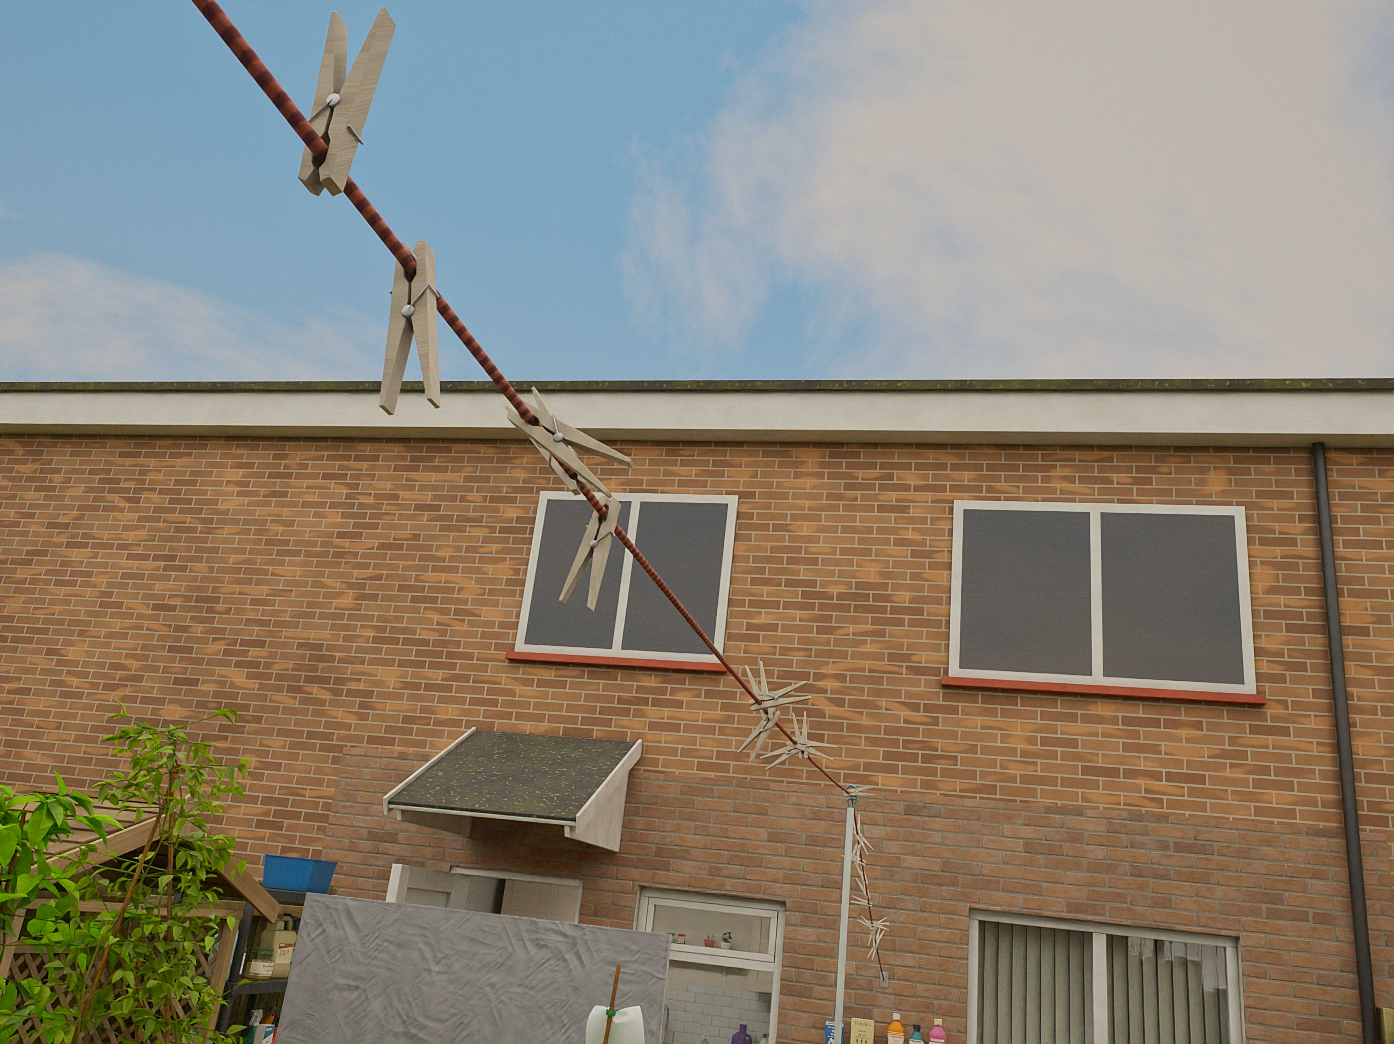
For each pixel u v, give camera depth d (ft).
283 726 25.298
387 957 14.460
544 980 13.948
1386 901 19.622
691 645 23.852
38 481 29.267
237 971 17.554
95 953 8.661
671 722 23.436
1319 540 21.974
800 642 23.453
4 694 27.175
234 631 26.436
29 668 27.286
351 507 26.959
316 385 27.388
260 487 27.722
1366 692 20.847
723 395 25.137
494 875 23.153
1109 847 20.849
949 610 23.027
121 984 16.620
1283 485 22.491
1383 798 20.181
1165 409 22.869
